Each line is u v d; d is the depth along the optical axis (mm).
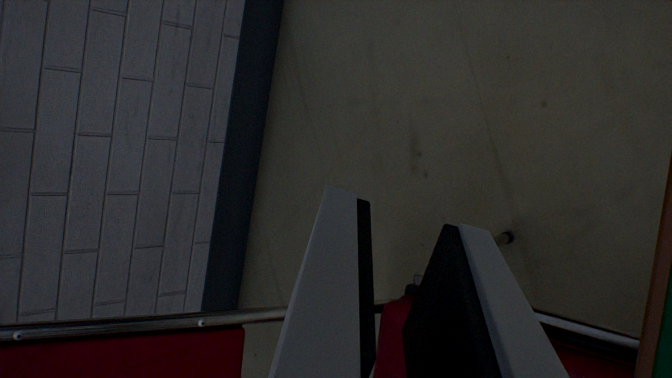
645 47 1023
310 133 1459
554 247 1117
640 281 1030
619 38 1048
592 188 1077
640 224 1030
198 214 1474
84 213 1275
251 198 1568
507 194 1170
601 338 634
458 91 1230
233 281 1588
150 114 1333
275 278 1529
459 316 72
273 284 1533
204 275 1524
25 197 1185
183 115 1389
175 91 1363
